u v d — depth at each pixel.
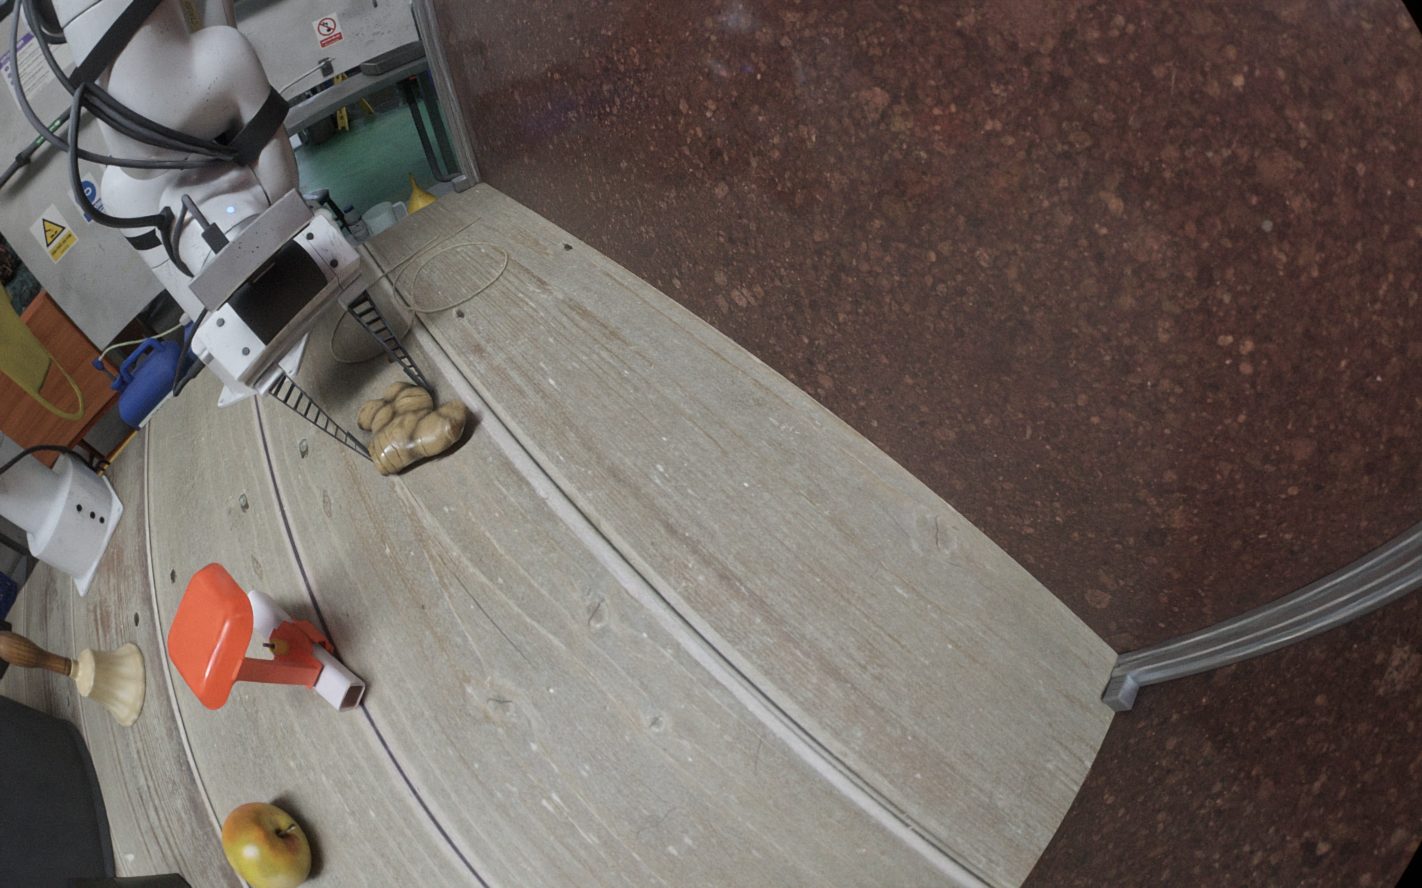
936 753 0.214
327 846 0.170
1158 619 0.188
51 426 0.724
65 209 0.483
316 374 0.376
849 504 0.302
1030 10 0.094
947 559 0.279
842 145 0.197
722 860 0.189
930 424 0.272
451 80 0.427
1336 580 0.073
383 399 0.330
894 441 0.308
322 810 0.183
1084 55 0.091
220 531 0.284
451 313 0.410
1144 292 0.127
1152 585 0.185
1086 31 0.085
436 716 0.228
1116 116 0.097
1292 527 0.097
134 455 0.326
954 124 0.150
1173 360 0.129
